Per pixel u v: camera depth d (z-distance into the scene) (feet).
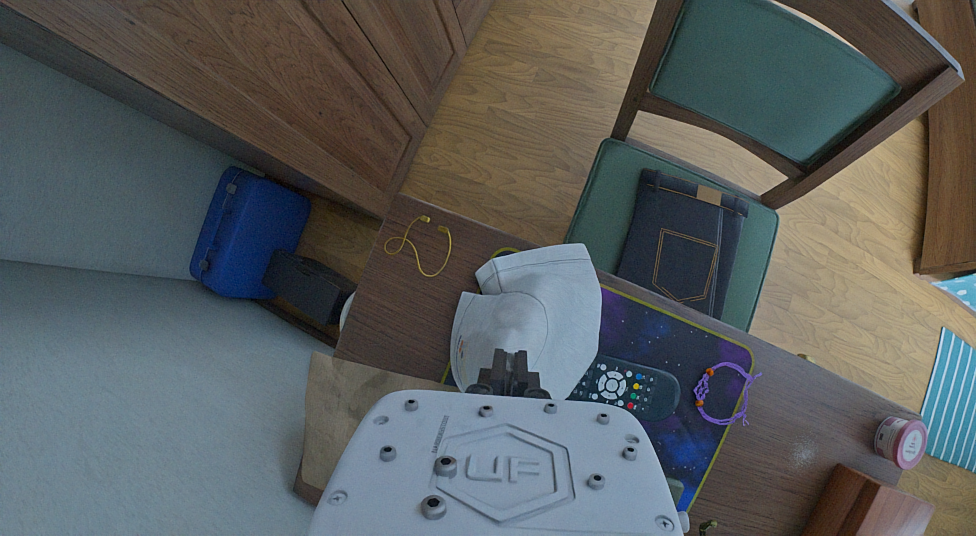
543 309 0.944
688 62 1.546
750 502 1.216
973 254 2.260
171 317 2.476
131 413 1.301
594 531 0.242
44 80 1.357
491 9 4.162
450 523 0.244
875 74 1.024
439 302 1.433
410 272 1.456
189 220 3.274
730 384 1.262
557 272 1.353
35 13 0.518
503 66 4.074
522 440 0.353
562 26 4.027
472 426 0.369
